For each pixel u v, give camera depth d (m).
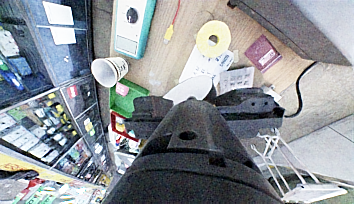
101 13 0.893
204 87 0.177
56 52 0.761
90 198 5.067
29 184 1.236
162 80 0.292
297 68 0.194
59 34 0.719
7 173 0.745
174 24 0.200
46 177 1.191
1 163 0.649
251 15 0.151
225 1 0.158
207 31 0.188
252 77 0.217
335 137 1.038
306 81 0.892
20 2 0.439
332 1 0.077
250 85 0.229
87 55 1.109
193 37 0.209
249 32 0.179
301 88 0.947
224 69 0.237
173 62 0.254
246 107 0.078
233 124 0.078
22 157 0.757
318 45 0.114
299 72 0.198
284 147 1.551
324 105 0.994
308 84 0.904
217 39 0.201
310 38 0.113
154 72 0.281
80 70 1.108
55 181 1.478
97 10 0.879
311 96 0.970
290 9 0.095
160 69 0.272
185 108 0.058
